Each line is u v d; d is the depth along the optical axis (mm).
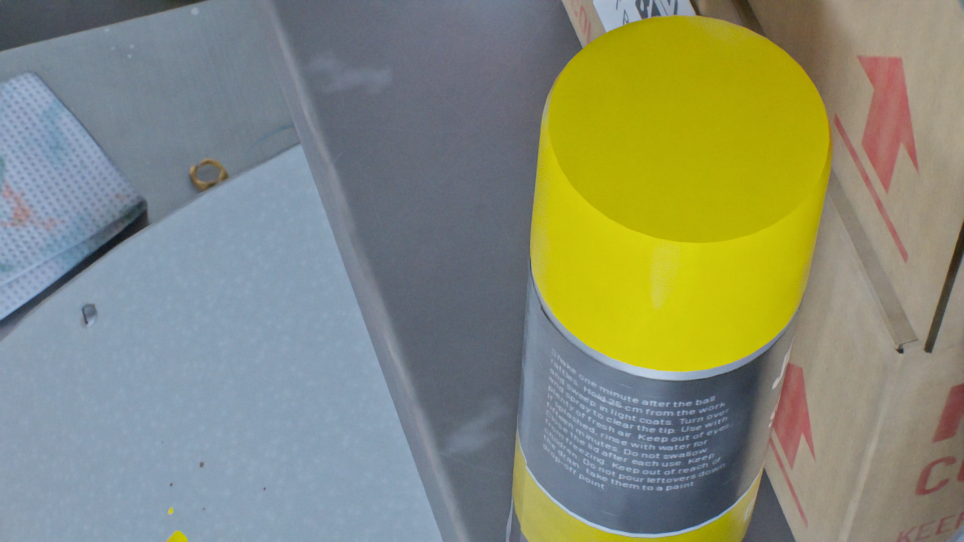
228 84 1909
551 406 645
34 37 2269
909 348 627
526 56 839
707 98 586
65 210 1832
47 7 2243
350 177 813
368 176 813
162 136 1883
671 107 584
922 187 593
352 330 927
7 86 1888
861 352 651
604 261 579
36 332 996
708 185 573
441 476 759
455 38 842
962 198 573
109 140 1879
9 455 991
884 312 630
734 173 575
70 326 986
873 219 629
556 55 840
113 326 973
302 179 960
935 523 717
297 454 915
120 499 948
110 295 979
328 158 817
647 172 574
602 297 591
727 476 659
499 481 758
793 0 641
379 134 822
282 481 914
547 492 679
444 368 778
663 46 593
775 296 594
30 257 1810
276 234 955
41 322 995
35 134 1866
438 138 821
